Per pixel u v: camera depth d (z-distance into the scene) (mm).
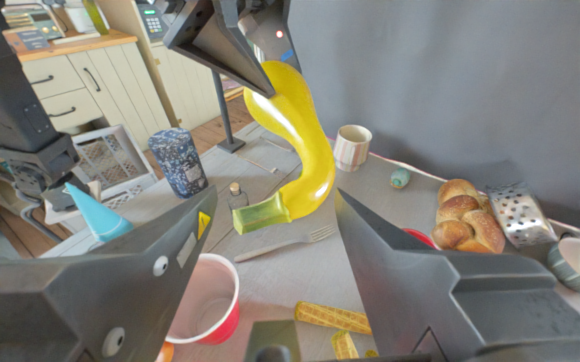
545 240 421
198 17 156
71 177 441
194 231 96
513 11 368
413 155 610
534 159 470
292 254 423
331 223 479
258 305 358
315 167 156
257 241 439
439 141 548
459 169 565
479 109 468
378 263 84
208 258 295
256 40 262
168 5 139
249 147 658
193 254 97
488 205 463
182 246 87
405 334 70
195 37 179
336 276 398
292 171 592
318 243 443
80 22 1384
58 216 441
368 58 523
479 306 51
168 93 1742
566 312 51
